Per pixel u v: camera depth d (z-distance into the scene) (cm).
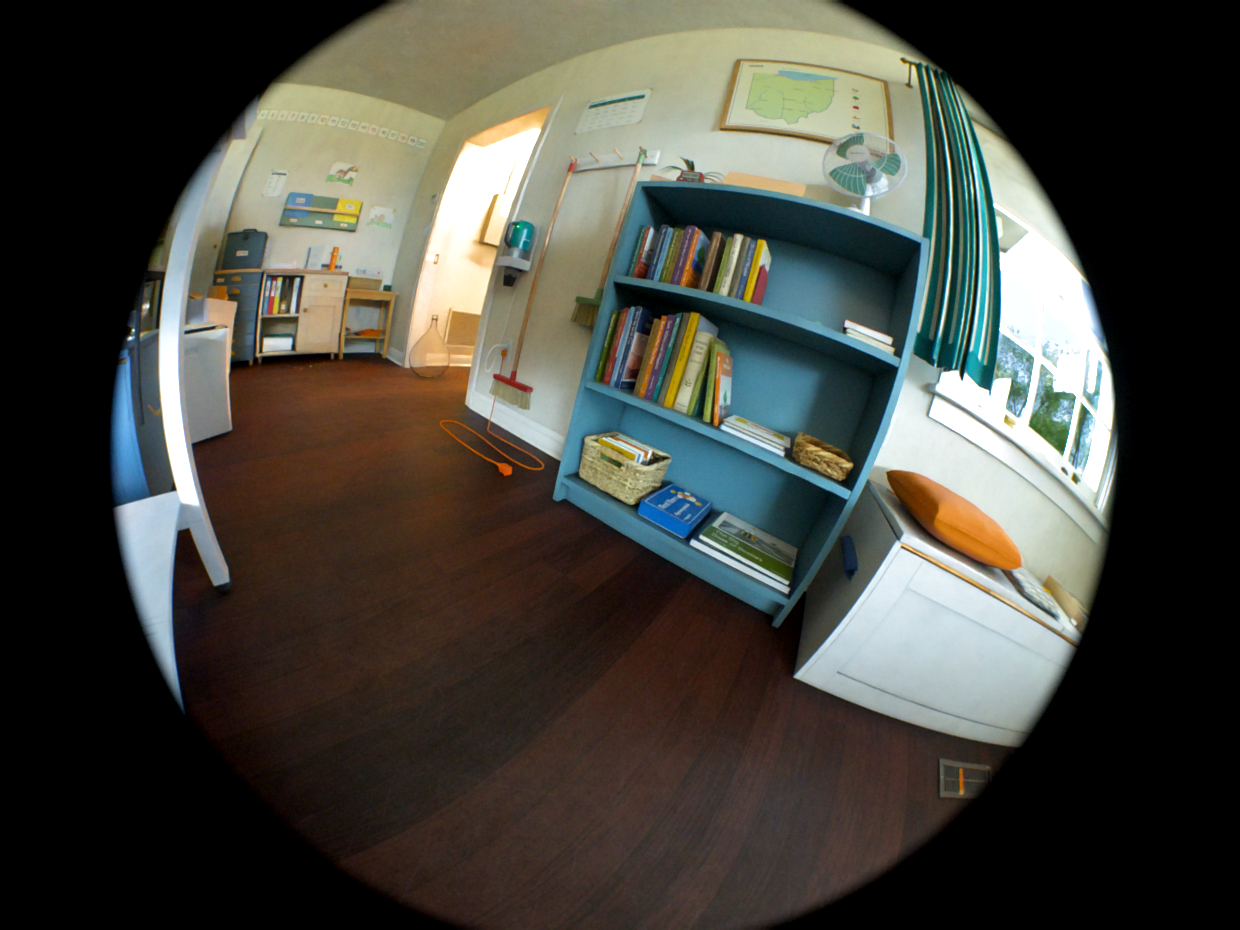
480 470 121.3
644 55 88.1
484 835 20.7
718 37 64.9
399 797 21.0
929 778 22.0
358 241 201.5
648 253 92.5
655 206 90.6
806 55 49.4
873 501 71.8
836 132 61.5
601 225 123.7
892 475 70.4
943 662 39.3
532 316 151.8
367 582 56.8
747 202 70.7
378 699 35.0
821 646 57.7
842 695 54.2
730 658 66.5
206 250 70.4
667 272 88.4
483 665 50.8
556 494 116.3
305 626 38.8
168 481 32.0
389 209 208.3
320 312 180.5
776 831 24.0
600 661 59.7
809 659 59.4
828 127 62.3
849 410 85.1
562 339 143.6
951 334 52.2
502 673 50.6
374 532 71.5
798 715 50.4
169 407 16.7
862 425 79.5
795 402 94.5
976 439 60.3
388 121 145.8
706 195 75.2
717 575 92.3
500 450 143.3
